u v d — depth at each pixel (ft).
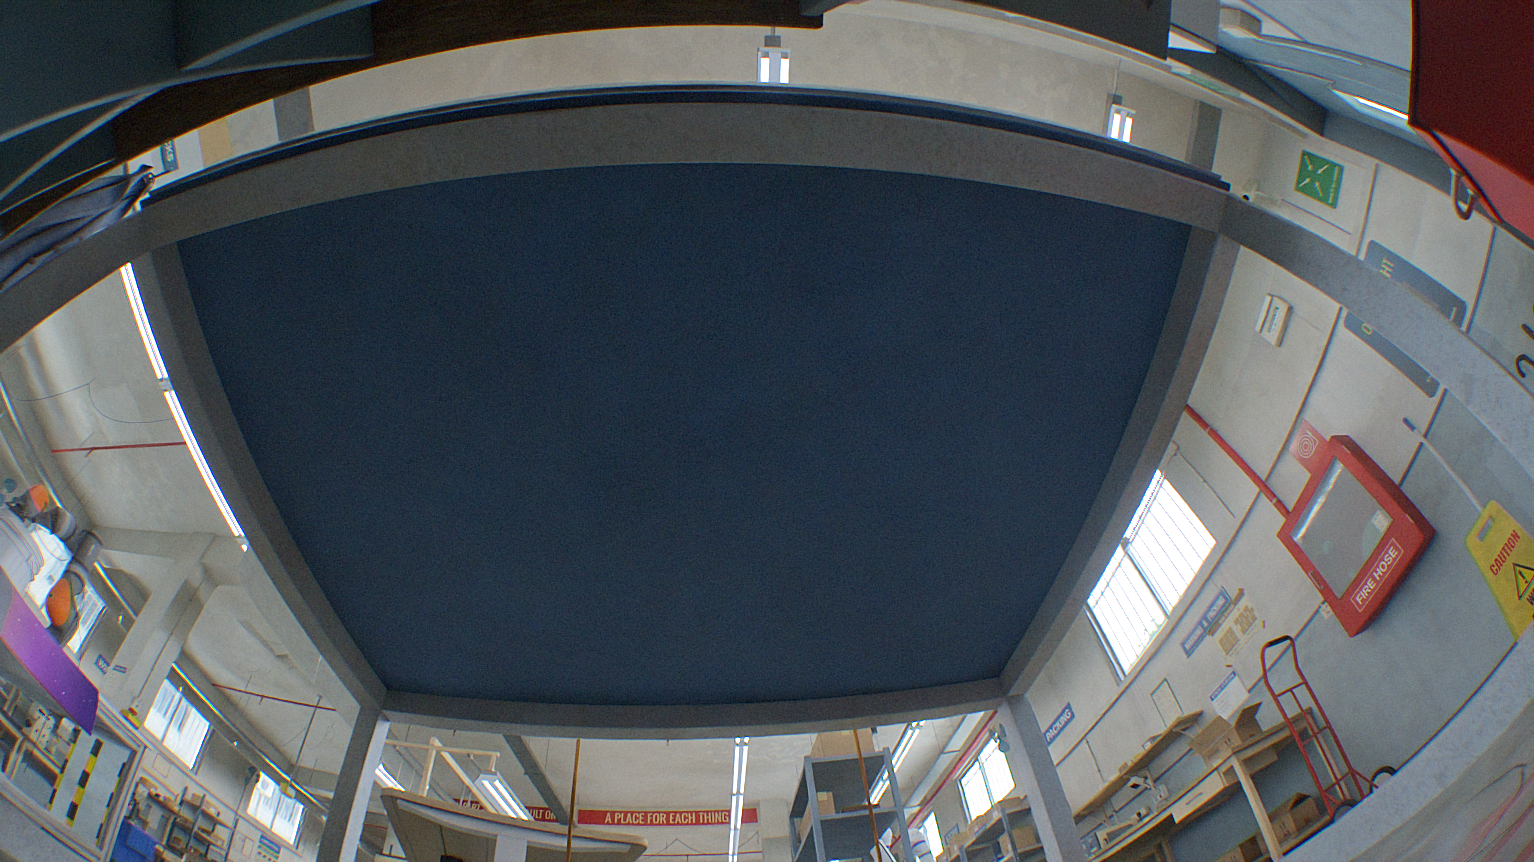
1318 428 6.680
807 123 1.357
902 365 1.965
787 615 2.718
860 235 1.693
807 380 1.985
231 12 0.524
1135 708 11.527
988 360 1.964
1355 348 5.672
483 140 1.326
